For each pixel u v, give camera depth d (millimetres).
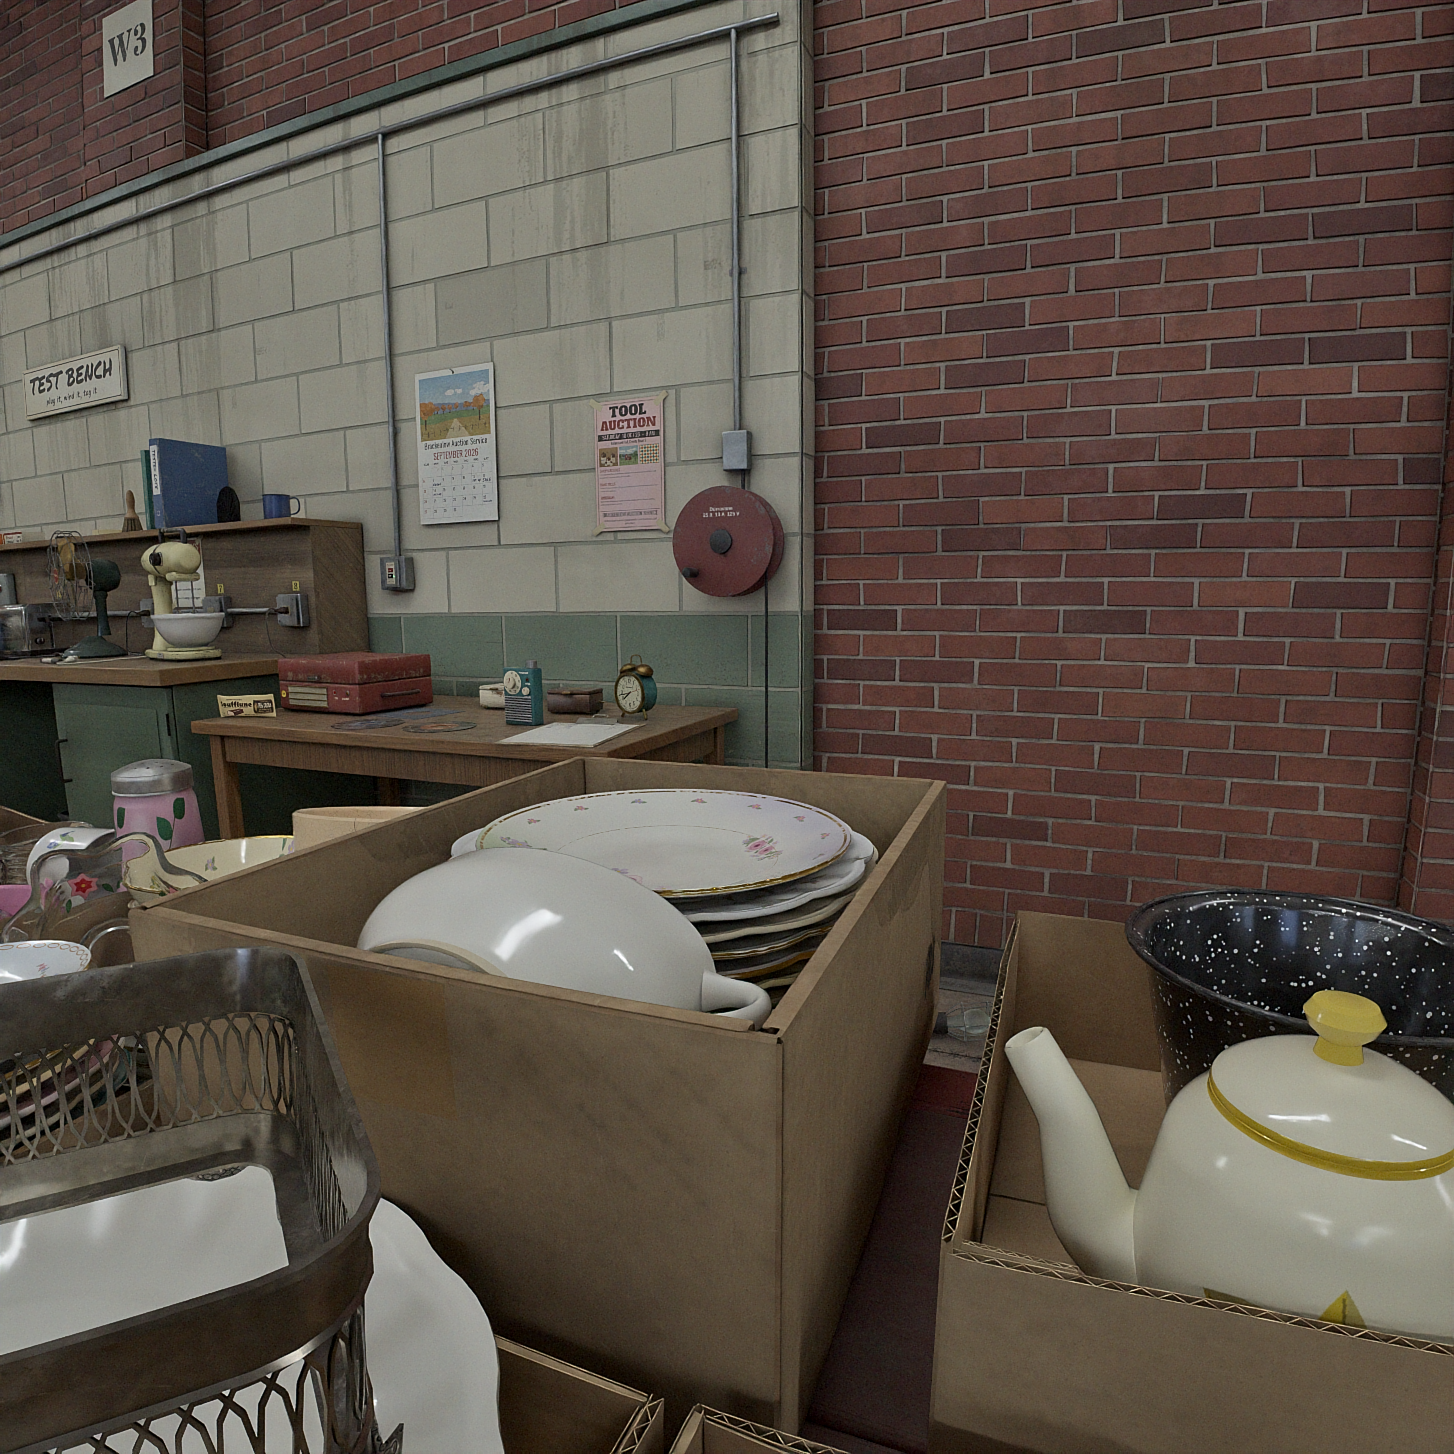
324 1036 209
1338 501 1856
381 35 2623
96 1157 244
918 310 2147
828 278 2215
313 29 2728
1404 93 1677
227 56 2883
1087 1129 285
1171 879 2123
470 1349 229
